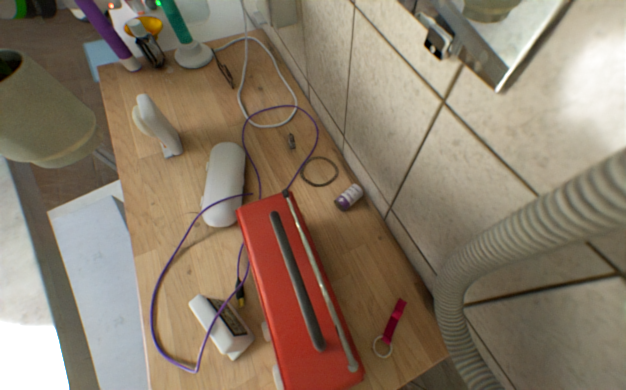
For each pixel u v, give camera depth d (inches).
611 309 6.82
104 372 32.76
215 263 16.17
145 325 14.67
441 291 9.19
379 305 15.10
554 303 8.20
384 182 15.37
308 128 21.25
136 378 32.43
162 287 15.55
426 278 15.46
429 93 9.29
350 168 19.51
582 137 5.82
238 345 12.26
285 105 22.07
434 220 12.15
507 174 7.76
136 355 33.45
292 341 10.18
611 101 5.23
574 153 6.06
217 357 13.96
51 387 15.34
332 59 15.38
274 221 10.80
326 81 17.51
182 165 19.48
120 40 21.98
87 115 14.19
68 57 73.35
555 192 4.62
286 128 21.23
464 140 8.66
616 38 4.89
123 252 39.27
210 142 20.49
